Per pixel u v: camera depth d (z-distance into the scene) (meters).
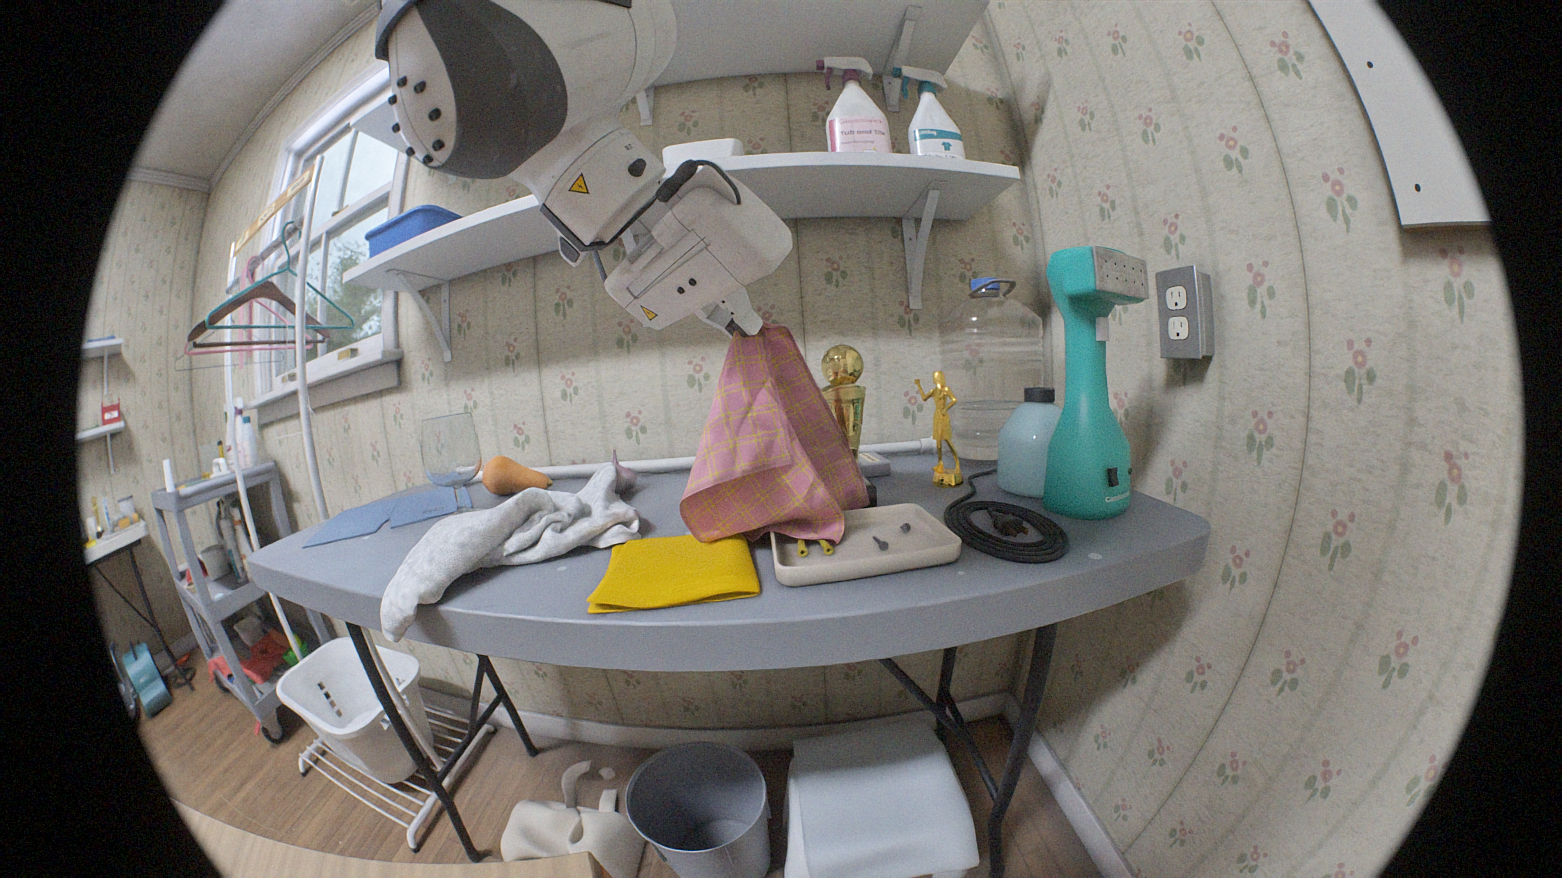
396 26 0.060
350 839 0.267
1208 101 0.232
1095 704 0.558
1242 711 0.252
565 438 0.732
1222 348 0.335
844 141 0.553
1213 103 0.227
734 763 0.625
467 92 0.093
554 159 0.207
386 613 0.215
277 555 0.264
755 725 0.868
